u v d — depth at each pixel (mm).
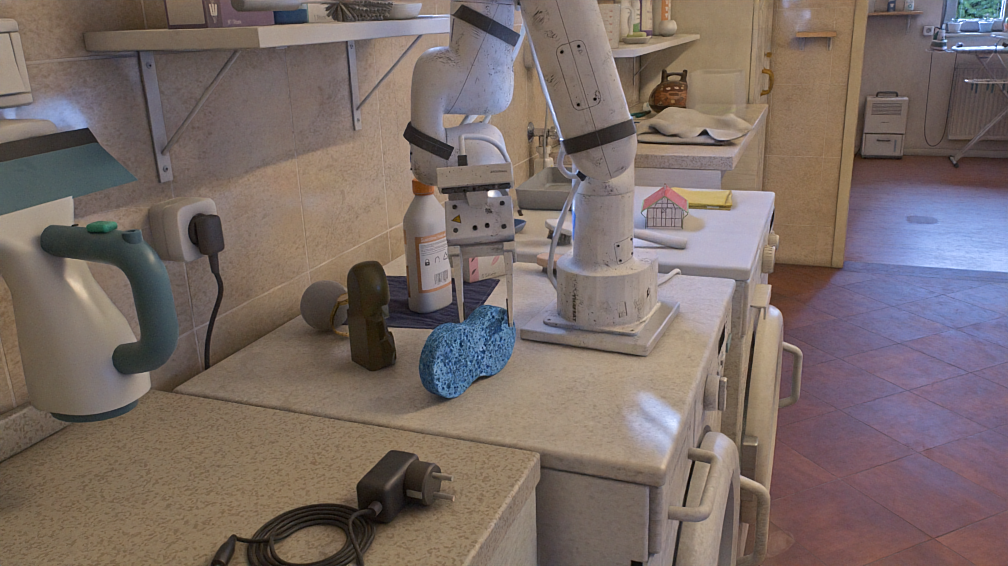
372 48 1395
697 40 3230
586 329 1065
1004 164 6382
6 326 801
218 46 801
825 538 2019
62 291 676
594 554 825
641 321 1075
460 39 994
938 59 6601
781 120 3951
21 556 649
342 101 1322
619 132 909
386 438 811
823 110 3871
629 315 1060
